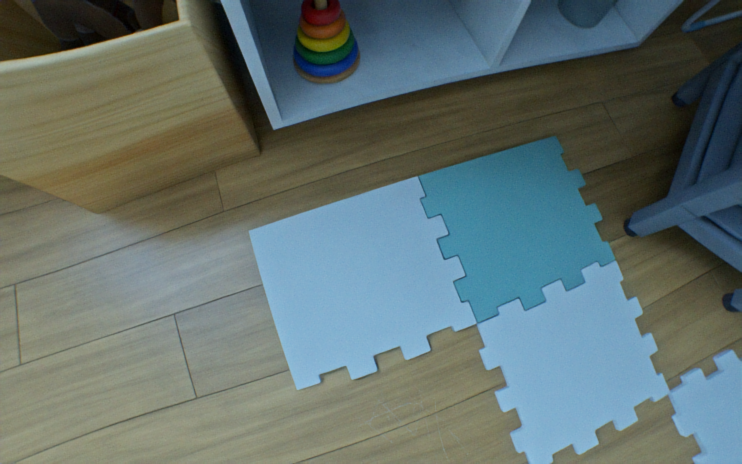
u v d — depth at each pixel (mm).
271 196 581
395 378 521
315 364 509
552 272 572
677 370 551
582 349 541
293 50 537
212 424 480
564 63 711
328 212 571
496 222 588
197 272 539
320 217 568
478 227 583
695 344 566
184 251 546
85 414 465
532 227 590
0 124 328
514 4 463
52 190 447
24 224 534
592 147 657
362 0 614
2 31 456
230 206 572
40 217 539
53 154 389
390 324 532
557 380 525
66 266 521
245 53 379
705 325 577
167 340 507
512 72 689
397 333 529
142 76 344
